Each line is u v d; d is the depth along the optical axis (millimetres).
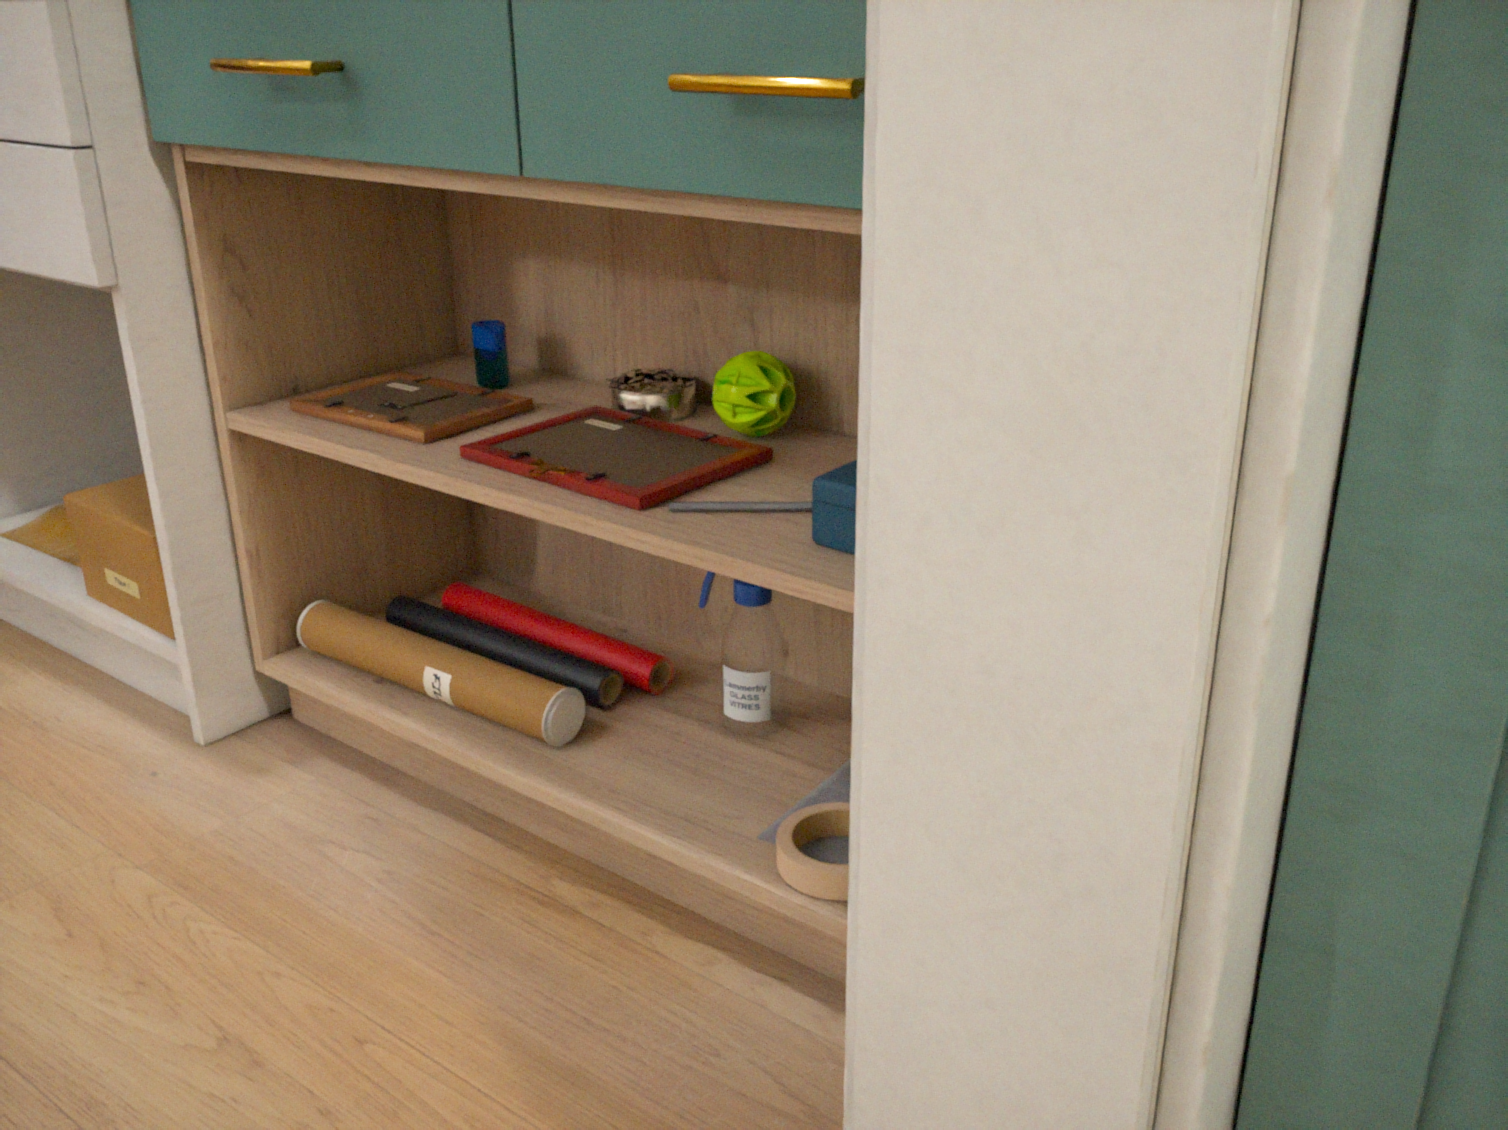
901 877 523
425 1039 1027
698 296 1298
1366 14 357
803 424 1268
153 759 1409
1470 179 389
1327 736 465
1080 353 413
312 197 1346
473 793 1317
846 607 920
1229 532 418
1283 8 354
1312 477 418
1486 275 394
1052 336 417
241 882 1212
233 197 1281
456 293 1508
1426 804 452
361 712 1335
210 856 1249
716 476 1117
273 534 1399
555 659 1339
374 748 1403
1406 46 393
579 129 910
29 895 1197
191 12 1130
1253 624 422
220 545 1393
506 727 1288
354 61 1026
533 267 1422
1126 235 393
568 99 908
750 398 1210
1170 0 366
